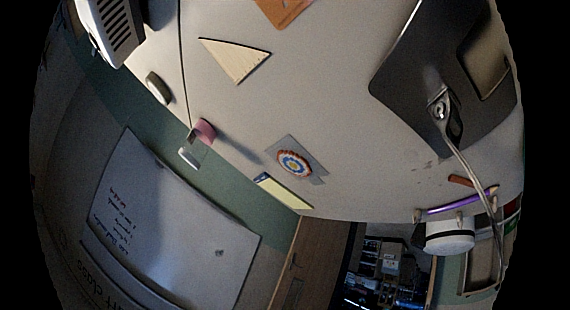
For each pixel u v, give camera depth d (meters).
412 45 0.063
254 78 0.179
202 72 0.215
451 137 0.062
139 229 0.962
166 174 1.229
